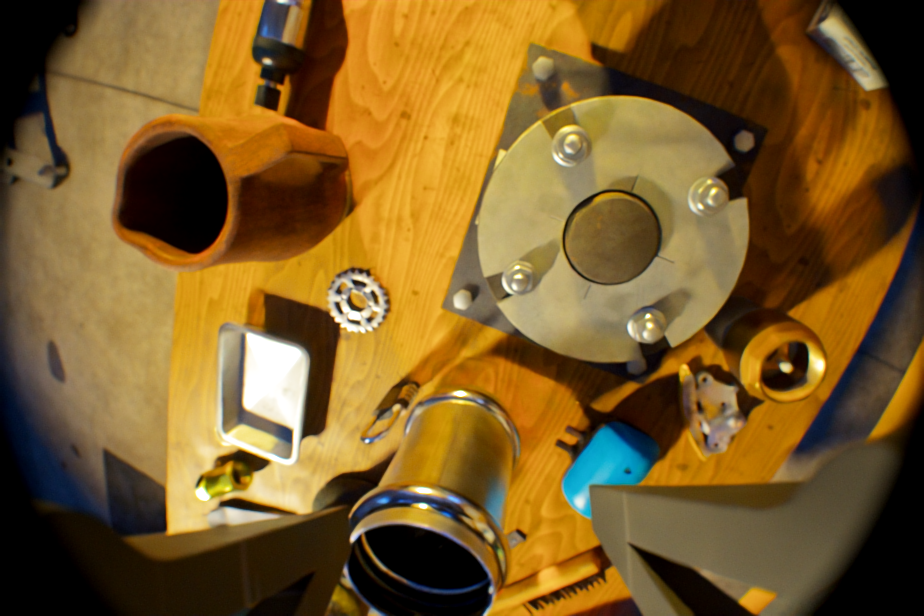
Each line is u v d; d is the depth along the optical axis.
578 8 0.339
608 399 0.427
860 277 0.347
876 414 1.169
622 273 0.278
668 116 0.256
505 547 0.285
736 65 0.326
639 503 0.068
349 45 0.384
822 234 0.346
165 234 0.299
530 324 0.310
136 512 2.021
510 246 0.297
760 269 0.365
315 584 0.071
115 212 0.273
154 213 0.302
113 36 1.337
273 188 0.291
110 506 2.072
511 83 0.367
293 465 0.535
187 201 0.333
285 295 0.469
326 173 0.340
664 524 0.060
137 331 1.664
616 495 0.077
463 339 0.441
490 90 0.371
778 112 0.328
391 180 0.411
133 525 2.067
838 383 1.175
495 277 0.314
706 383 0.398
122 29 1.323
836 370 0.373
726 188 0.250
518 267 0.290
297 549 0.067
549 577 0.482
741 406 0.401
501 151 0.372
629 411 0.426
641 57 0.340
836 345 0.367
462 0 0.355
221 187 0.377
